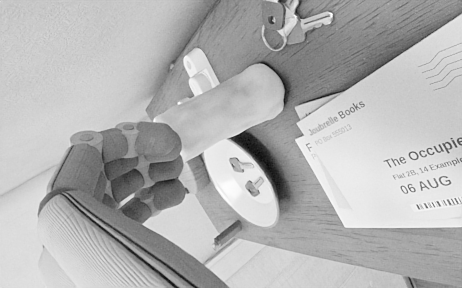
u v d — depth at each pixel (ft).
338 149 0.733
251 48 0.839
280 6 0.652
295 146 0.909
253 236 1.556
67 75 0.888
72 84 0.983
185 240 2.708
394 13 0.482
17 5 0.468
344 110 0.657
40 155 1.662
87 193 0.287
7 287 1.943
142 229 0.225
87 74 0.983
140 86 1.572
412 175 0.589
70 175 0.285
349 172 0.740
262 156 1.088
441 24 0.428
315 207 0.982
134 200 0.526
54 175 0.286
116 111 1.805
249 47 0.843
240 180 1.295
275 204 1.064
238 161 1.208
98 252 0.199
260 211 1.229
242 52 0.879
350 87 0.643
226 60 0.963
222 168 1.324
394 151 0.599
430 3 0.425
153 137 0.410
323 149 0.777
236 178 1.317
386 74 0.530
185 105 0.723
